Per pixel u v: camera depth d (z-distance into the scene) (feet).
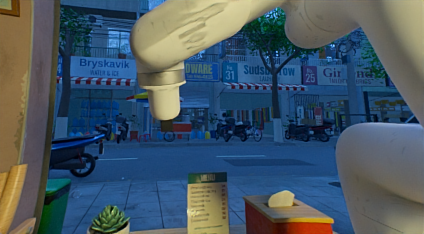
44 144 3.745
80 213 7.996
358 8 0.734
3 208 1.687
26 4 3.350
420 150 0.770
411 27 0.666
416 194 0.827
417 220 0.897
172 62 0.932
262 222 1.623
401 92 0.703
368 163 0.907
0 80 3.181
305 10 0.965
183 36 0.878
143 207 8.394
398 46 0.679
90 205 8.685
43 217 5.023
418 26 0.662
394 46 0.683
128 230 1.527
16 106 3.171
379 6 0.695
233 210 8.190
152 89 1.072
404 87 0.689
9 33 3.269
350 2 0.753
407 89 0.686
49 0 3.876
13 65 3.226
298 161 20.332
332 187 11.608
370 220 0.956
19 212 3.280
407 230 0.902
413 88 0.677
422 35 0.659
